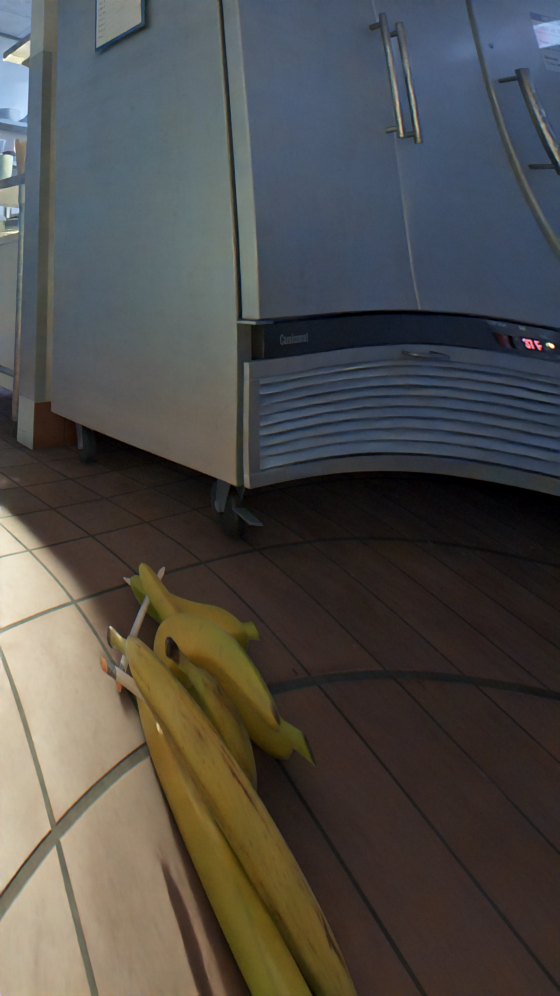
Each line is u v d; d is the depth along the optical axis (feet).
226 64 4.014
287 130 3.899
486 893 2.469
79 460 4.954
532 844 2.678
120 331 4.523
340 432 3.698
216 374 3.560
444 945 2.307
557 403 4.822
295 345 3.598
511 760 2.906
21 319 5.869
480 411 4.408
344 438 3.669
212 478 4.413
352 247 4.014
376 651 3.004
